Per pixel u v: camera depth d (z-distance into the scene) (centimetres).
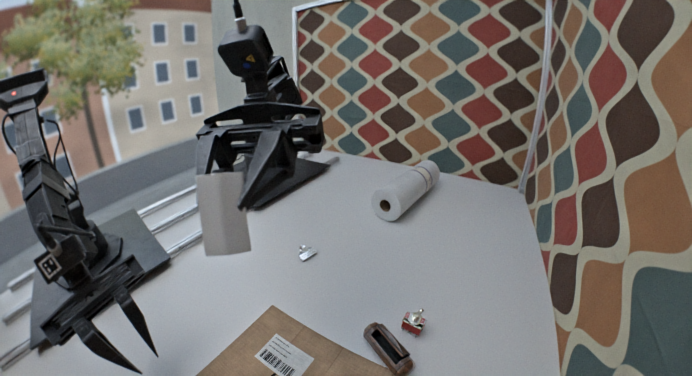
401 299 38.0
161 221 53.5
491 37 63.7
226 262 45.0
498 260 45.1
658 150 12.8
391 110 93.7
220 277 40.9
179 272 40.5
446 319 33.4
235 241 17.1
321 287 40.7
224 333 30.0
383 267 45.5
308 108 22.9
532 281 38.1
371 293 39.5
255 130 22.7
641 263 13.3
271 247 50.6
